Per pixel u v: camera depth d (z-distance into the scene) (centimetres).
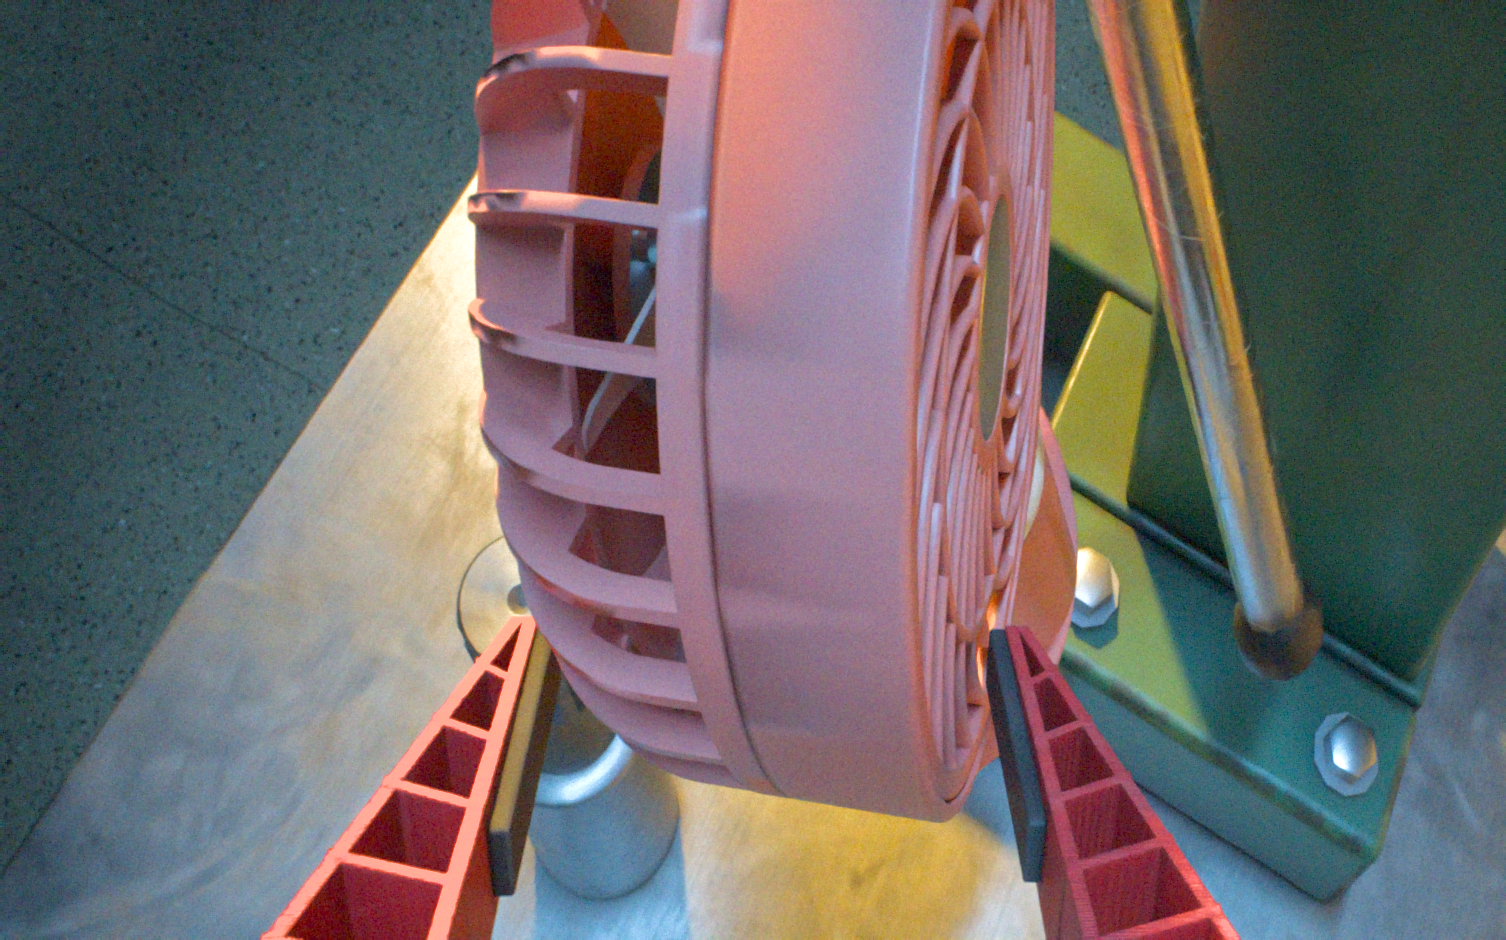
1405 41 25.3
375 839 12.0
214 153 143.8
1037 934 40.8
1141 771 41.7
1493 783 45.2
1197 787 40.7
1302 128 27.8
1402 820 44.2
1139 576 40.1
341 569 40.4
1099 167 44.6
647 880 39.1
